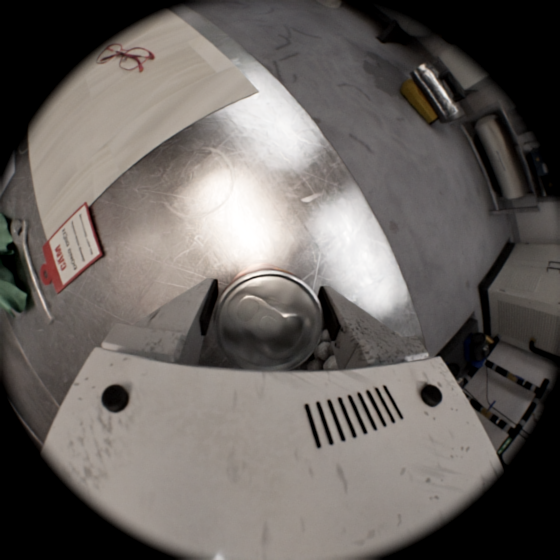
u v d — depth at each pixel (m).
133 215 0.183
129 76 0.144
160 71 0.152
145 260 0.192
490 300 1.257
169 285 0.199
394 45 0.918
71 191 0.161
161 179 0.182
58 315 0.180
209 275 0.204
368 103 1.001
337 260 0.219
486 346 1.101
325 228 0.212
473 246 1.267
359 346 0.064
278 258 0.210
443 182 1.149
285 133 0.192
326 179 0.205
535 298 0.755
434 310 1.271
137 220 0.185
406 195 1.120
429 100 0.872
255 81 0.176
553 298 0.594
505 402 0.815
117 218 0.180
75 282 0.180
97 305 0.189
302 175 0.202
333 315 0.088
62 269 0.171
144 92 0.156
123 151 0.167
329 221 0.212
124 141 0.165
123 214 0.181
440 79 0.674
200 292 0.087
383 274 0.229
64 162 0.151
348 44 0.894
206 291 0.089
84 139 0.152
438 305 1.272
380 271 0.228
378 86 0.985
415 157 1.094
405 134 1.062
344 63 0.929
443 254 1.220
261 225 0.204
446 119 0.881
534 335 0.794
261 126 0.188
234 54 0.164
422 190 1.132
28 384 0.149
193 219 0.194
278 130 0.191
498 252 1.347
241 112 0.182
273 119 0.188
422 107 0.959
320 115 0.983
